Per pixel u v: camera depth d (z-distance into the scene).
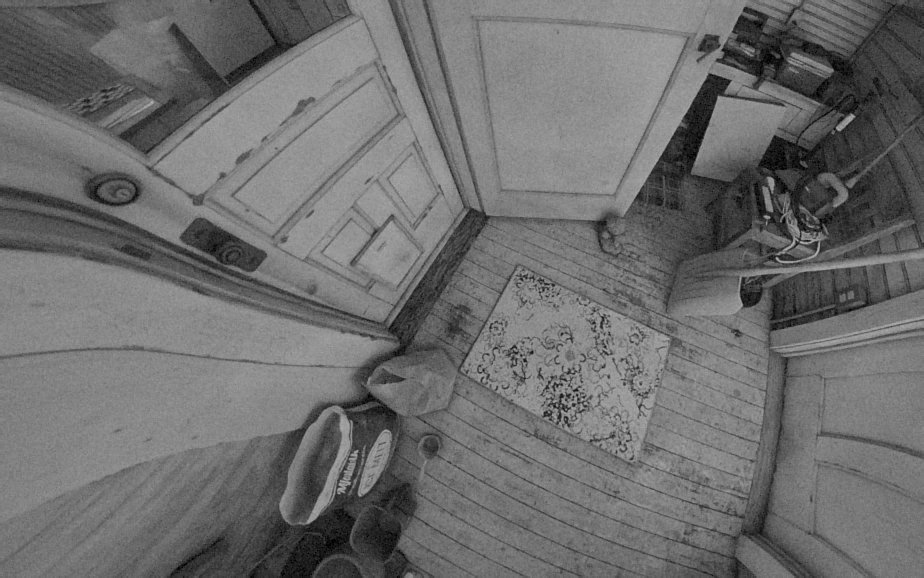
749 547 0.739
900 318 0.646
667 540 0.827
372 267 1.024
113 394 0.300
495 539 0.840
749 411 1.083
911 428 0.558
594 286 1.408
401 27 0.729
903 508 0.520
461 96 0.875
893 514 0.529
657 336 1.267
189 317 0.379
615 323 1.298
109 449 0.313
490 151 1.104
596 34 0.696
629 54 0.739
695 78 0.774
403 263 1.219
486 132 1.013
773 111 1.347
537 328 1.277
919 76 0.761
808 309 1.106
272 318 0.552
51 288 0.231
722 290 1.061
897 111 0.874
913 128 0.710
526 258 1.478
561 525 0.872
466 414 1.081
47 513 0.305
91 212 0.293
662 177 1.814
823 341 0.949
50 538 0.320
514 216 1.578
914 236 0.694
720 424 1.061
